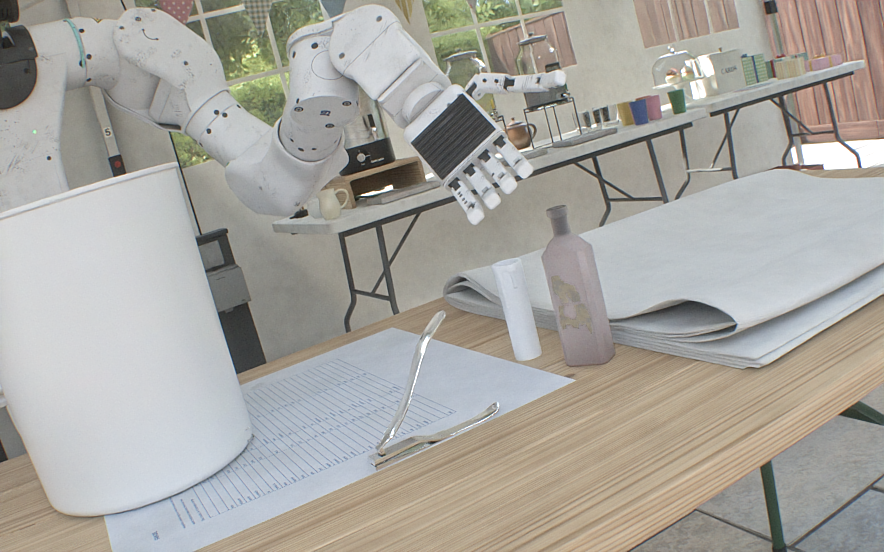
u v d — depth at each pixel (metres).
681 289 0.863
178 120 1.171
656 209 1.201
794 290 0.688
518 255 4.197
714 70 4.036
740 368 0.656
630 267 1.012
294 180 1.047
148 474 0.690
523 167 0.720
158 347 0.691
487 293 1.024
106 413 0.672
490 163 0.780
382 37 0.815
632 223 1.158
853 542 1.523
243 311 3.162
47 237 0.638
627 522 0.496
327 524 0.585
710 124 4.749
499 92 0.801
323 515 0.601
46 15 3.124
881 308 0.691
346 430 0.767
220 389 0.748
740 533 1.685
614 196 4.450
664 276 0.931
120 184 0.669
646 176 4.543
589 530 0.486
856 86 6.098
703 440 0.555
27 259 0.638
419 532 0.539
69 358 0.658
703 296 0.696
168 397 0.697
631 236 1.121
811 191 1.160
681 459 0.538
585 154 3.238
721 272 0.884
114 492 0.685
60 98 1.067
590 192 4.385
